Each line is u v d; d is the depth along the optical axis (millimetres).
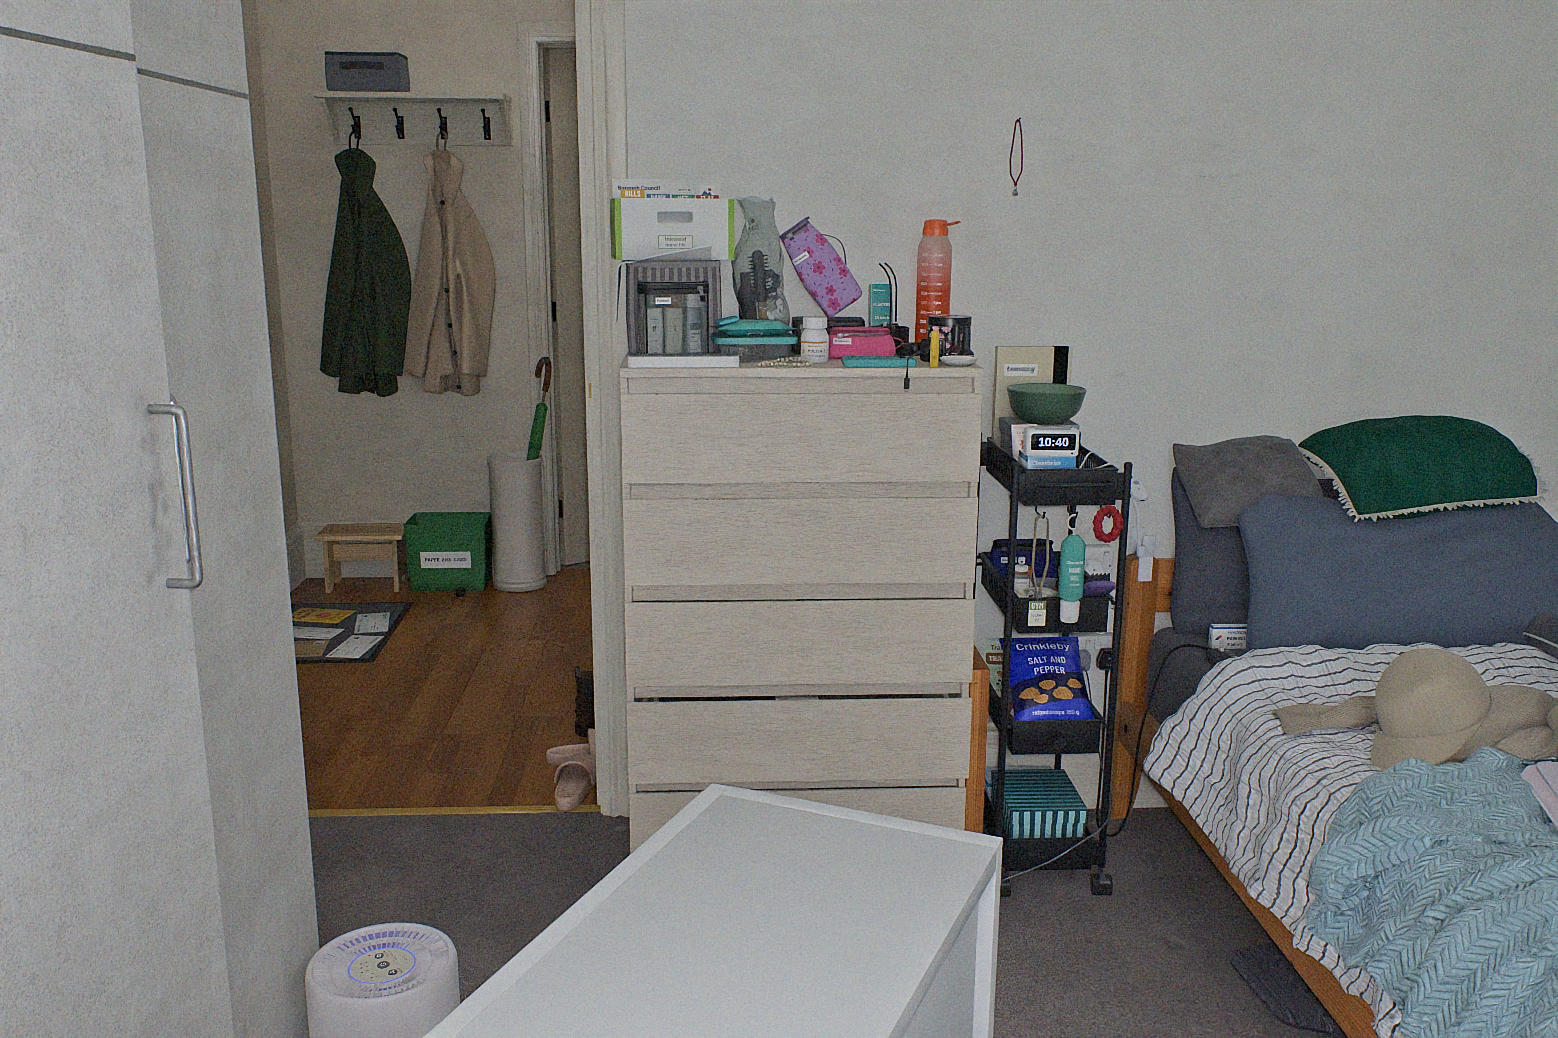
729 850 1391
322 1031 1946
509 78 4803
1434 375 3038
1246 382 3019
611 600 3043
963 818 2769
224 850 1725
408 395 5049
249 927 1816
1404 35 2859
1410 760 2040
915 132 2853
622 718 3108
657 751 2674
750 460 2568
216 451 1706
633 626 2619
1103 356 2988
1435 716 2132
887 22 2797
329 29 4733
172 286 1569
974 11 2801
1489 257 2981
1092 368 2993
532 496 4944
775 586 2667
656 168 2842
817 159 2855
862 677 2669
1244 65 2856
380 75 4600
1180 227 2930
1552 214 2966
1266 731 2375
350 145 4745
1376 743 2217
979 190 2888
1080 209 2909
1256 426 3044
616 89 2779
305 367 5004
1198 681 2737
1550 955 1586
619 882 1324
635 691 2704
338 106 4778
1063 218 2912
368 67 4572
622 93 2782
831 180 2867
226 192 1748
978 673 2715
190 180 1626
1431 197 2943
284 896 1967
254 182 1857
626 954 1197
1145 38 2832
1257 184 2917
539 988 1144
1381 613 2710
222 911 1716
